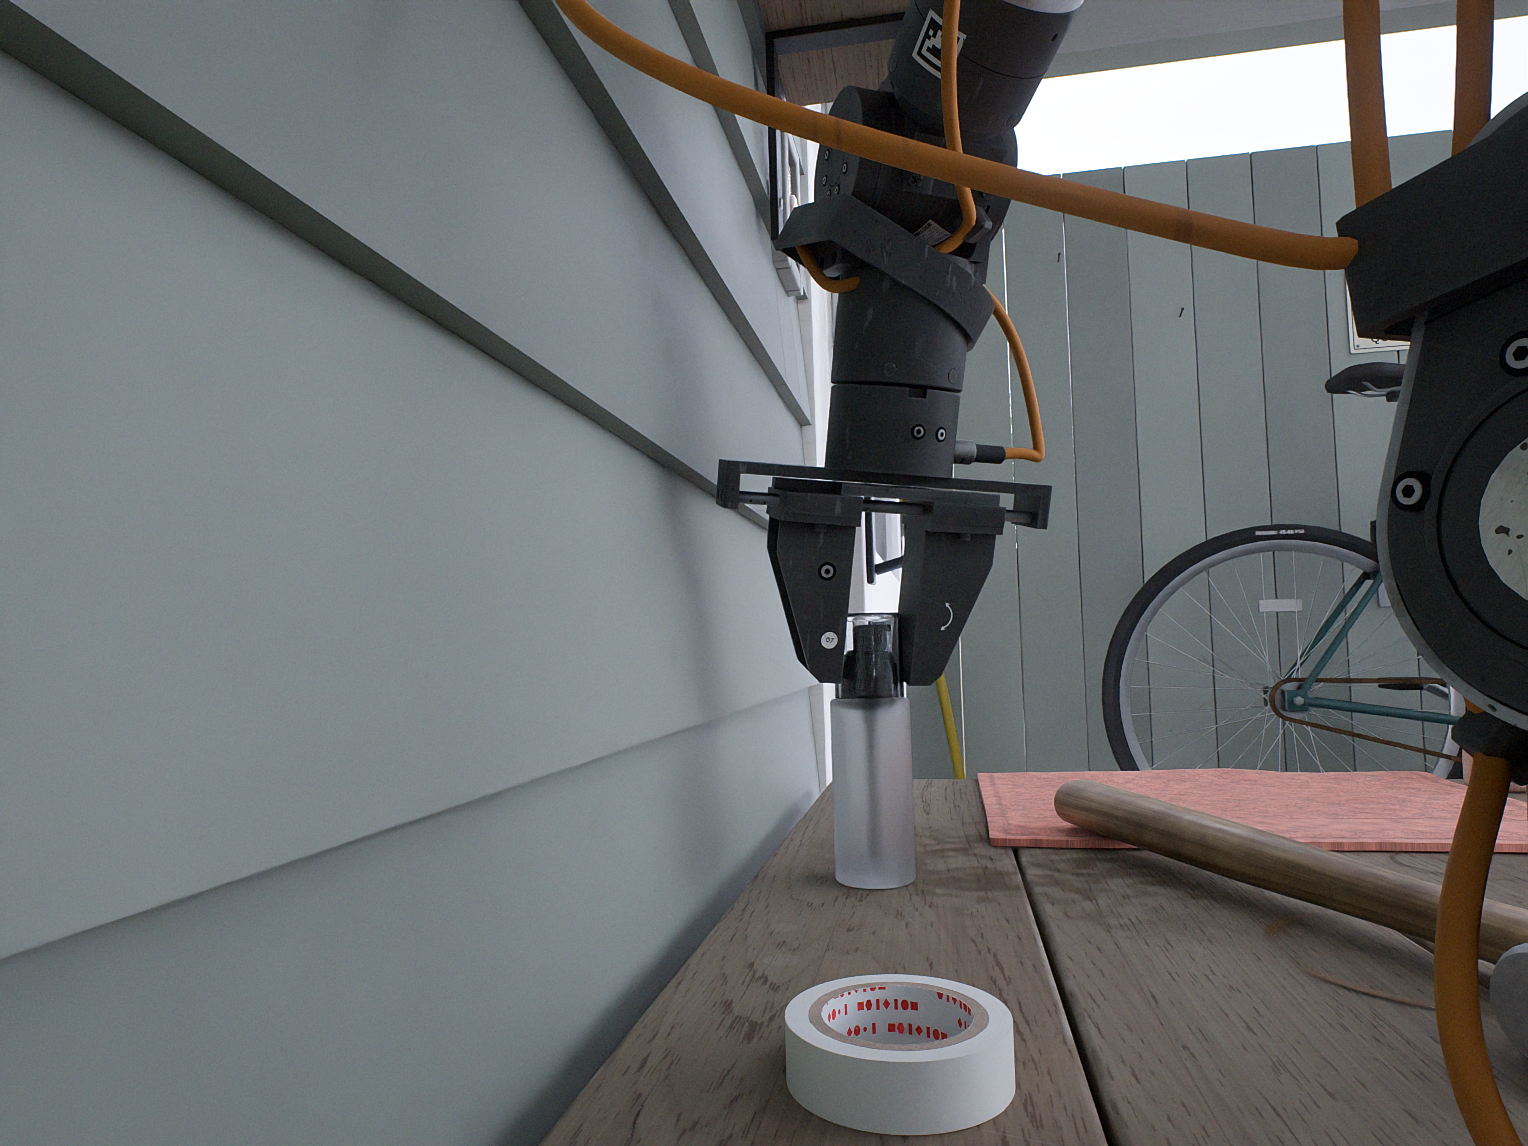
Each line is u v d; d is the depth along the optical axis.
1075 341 2.292
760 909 0.395
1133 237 2.280
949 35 0.312
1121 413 2.264
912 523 0.439
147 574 0.138
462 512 0.234
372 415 0.201
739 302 0.552
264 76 0.163
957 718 2.297
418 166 0.213
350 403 0.193
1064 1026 0.268
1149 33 2.220
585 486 0.321
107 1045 0.134
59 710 0.122
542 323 0.274
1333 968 0.308
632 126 0.363
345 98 0.187
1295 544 1.873
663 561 0.402
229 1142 0.153
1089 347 2.286
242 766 0.152
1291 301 2.207
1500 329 0.138
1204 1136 0.207
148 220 0.147
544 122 0.297
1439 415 0.147
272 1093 0.163
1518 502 0.134
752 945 0.348
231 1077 0.155
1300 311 2.202
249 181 0.162
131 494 0.137
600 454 0.340
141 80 0.136
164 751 0.137
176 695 0.141
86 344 0.133
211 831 0.144
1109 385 2.272
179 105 0.142
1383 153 0.150
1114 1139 0.213
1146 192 2.280
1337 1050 0.248
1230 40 2.222
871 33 0.665
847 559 0.418
